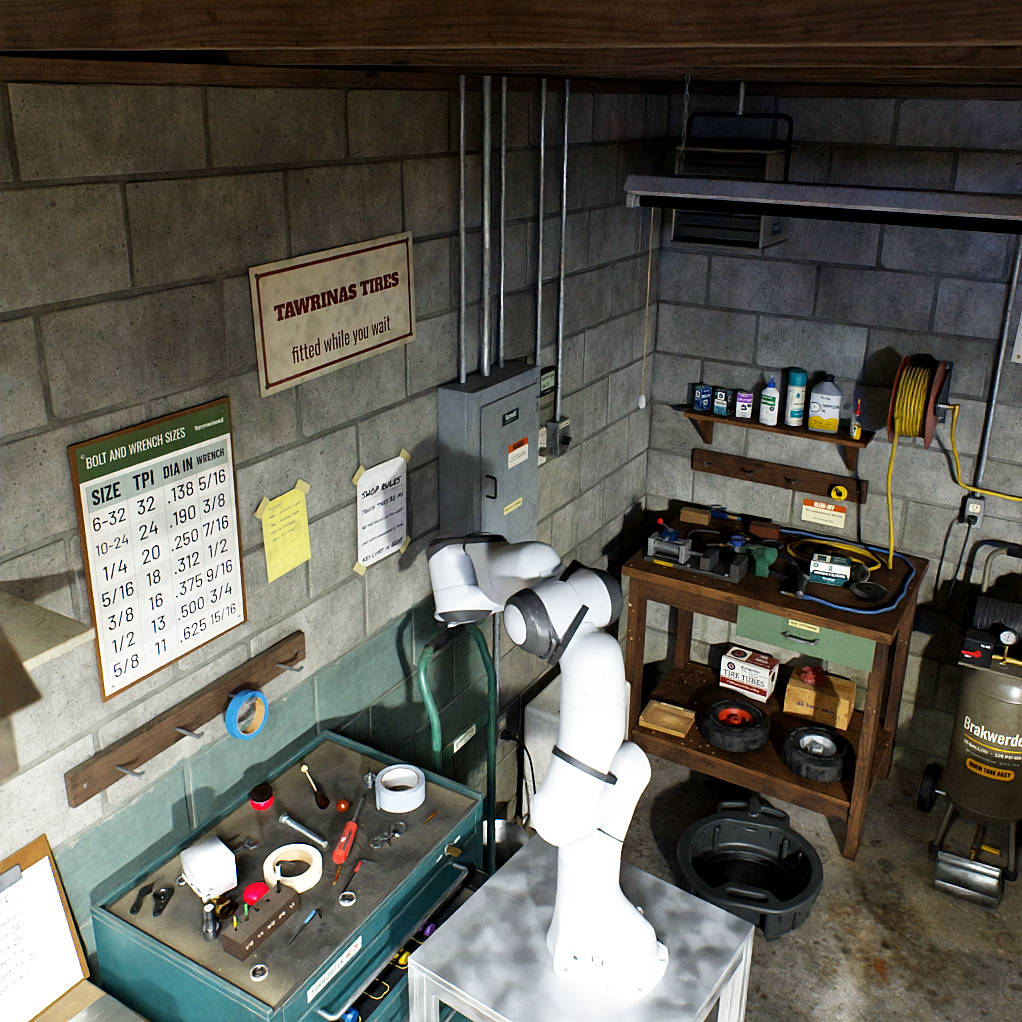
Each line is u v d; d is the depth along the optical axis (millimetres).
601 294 3554
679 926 1928
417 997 1874
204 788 2261
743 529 3941
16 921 1847
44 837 1900
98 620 1913
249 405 2170
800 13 862
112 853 2062
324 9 1103
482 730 3368
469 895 2304
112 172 1781
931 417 3366
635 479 4131
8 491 1717
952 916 3284
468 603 2043
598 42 958
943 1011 2942
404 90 2432
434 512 2875
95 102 1728
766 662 4054
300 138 2161
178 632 2094
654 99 3645
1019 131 3215
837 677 3978
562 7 966
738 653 4116
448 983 1798
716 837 3486
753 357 3865
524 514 3076
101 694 1953
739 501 4054
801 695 3908
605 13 947
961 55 1347
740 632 3485
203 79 1920
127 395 1893
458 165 2676
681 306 3951
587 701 1670
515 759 3622
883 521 3781
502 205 2829
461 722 3231
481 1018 1771
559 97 3064
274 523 2292
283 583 2368
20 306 1675
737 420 3804
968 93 3262
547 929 1916
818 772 3540
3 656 385
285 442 2289
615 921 1805
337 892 2022
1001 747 3335
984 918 3279
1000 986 3028
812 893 3154
